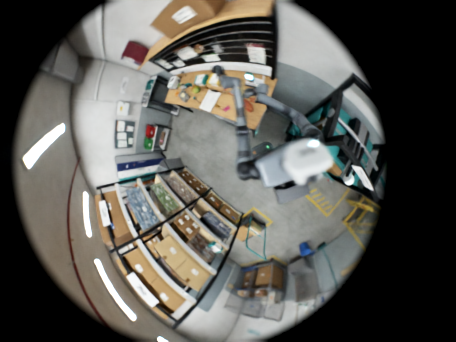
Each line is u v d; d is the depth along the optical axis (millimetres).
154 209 1126
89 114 926
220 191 2066
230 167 1836
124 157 2167
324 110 245
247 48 297
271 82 502
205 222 1444
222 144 1869
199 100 1049
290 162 144
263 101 384
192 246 1038
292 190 279
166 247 778
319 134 166
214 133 1941
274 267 953
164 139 2934
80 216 669
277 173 307
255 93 422
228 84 365
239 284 1090
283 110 366
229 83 359
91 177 1544
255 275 1172
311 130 208
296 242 892
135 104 1704
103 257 657
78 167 1071
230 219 1537
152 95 1880
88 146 1217
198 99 1056
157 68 1076
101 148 1553
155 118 2415
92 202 1521
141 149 2656
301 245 754
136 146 2447
